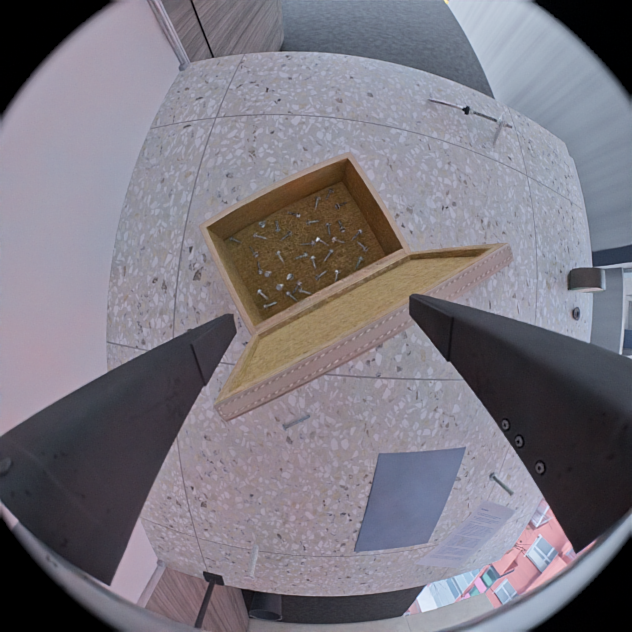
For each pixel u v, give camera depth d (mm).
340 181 395
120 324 394
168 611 343
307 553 425
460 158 411
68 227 254
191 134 388
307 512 420
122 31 138
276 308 397
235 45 619
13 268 155
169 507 408
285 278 396
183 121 385
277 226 381
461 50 1225
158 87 338
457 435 427
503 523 449
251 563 355
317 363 150
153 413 53
